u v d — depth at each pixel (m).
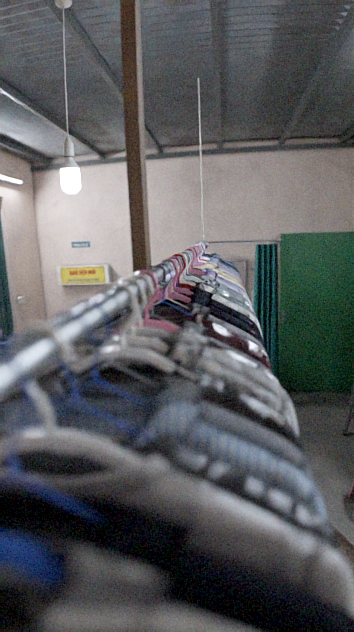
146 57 2.291
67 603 0.167
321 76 2.473
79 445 0.273
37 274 4.909
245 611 0.222
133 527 0.222
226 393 0.477
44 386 0.442
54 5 1.524
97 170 4.669
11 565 0.172
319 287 4.585
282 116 3.559
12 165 4.264
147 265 0.713
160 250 4.812
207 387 0.476
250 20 1.887
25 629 0.210
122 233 4.809
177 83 2.728
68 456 0.324
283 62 2.430
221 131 3.758
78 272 4.858
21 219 4.500
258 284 4.253
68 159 1.493
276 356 4.405
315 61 2.410
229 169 4.530
